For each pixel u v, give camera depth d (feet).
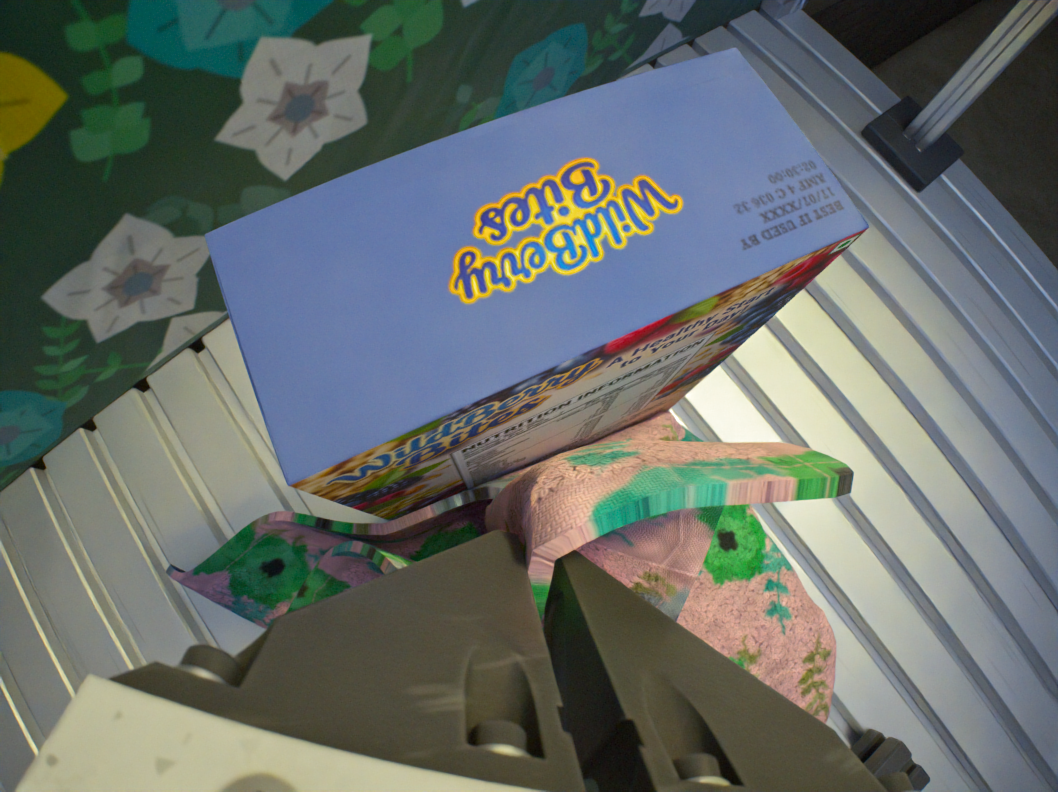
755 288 0.443
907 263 1.179
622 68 1.244
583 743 0.229
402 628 0.216
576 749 0.233
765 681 0.878
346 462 0.367
